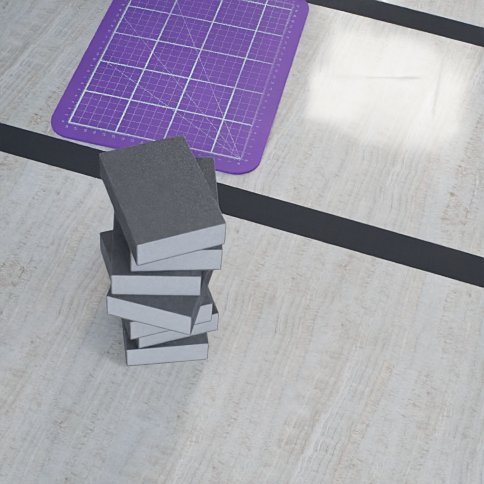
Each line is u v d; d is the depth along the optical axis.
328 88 1.196
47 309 0.986
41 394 0.930
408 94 1.199
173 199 0.845
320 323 0.997
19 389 0.931
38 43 1.212
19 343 0.961
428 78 1.219
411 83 1.211
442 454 0.919
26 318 0.978
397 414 0.942
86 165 1.100
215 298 1.007
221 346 0.974
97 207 1.066
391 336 0.993
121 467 0.892
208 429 0.920
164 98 1.163
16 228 1.043
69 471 0.886
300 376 0.960
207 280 0.909
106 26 1.232
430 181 1.118
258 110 1.161
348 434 0.926
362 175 1.117
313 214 1.079
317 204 1.088
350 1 1.296
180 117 1.147
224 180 1.099
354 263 1.044
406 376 0.967
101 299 0.997
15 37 1.217
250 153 1.121
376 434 0.928
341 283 1.028
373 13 1.285
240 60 1.210
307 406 0.941
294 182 1.104
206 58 1.208
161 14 1.252
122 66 1.191
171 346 0.941
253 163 1.112
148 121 1.140
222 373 0.957
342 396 0.950
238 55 1.215
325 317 1.002
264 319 0.996
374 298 1.019
